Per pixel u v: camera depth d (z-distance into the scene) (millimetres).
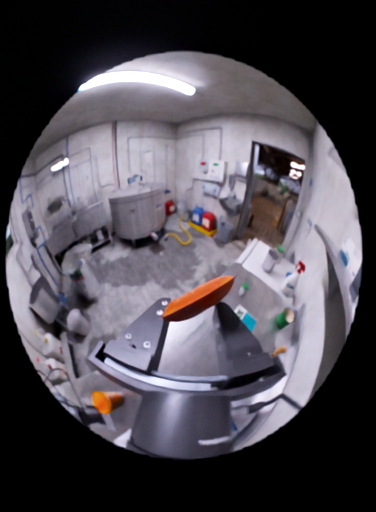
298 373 116
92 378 200
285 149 847
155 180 2888
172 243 2428
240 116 1063
